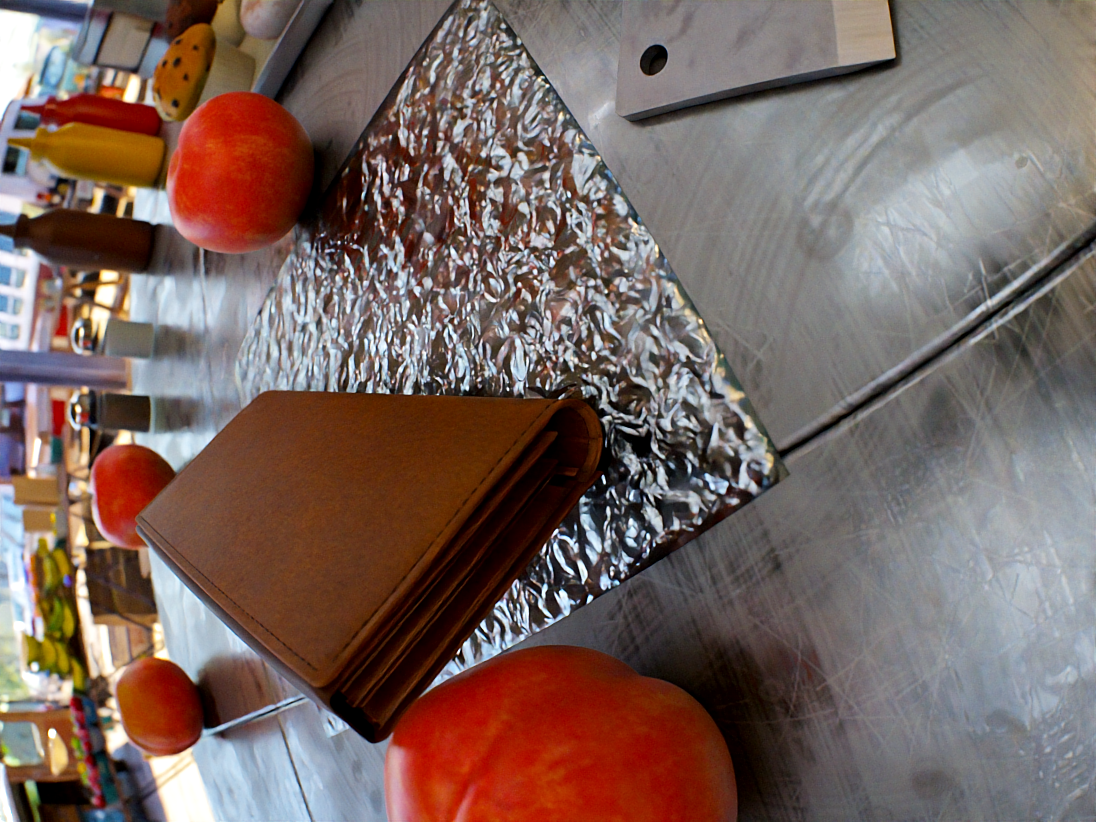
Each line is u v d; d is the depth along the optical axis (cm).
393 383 26.1
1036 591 10.5
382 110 28.7
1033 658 10.2
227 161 27.5
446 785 11.7
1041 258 10.9
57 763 320.0
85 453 513.1
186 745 42.5
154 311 58.8
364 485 18.6
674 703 13.1
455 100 24.7
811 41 14.1
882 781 12.1
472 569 15.7
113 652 415.2
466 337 23.1
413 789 12.0
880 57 13.0
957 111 12.1
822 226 14.5
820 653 13.8
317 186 32.7
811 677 13.8
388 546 15.7
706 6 16.2
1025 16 10.6
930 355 12.7
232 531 20.1
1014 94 11.1
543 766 11.0
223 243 30.3
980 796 10.4
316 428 23.8
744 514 15.5
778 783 13.9
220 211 28.5
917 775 11.6
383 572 14.9
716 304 16.5
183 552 20.6
